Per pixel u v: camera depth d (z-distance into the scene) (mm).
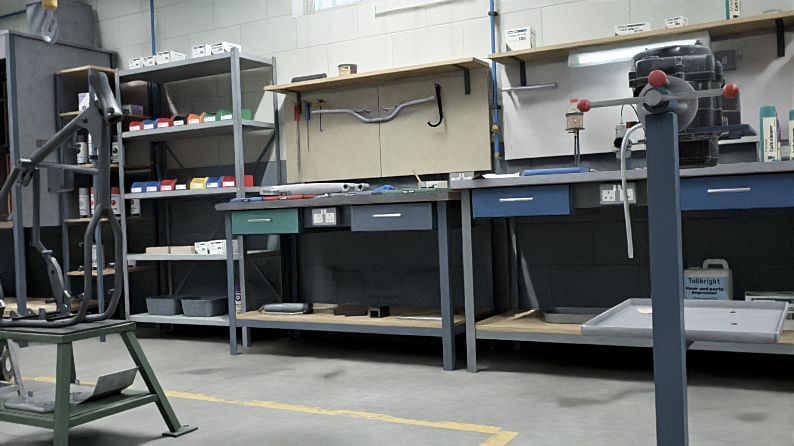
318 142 4677
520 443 2482
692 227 3671
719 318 1690
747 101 3505
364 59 4540
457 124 4219
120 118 2529
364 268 4583
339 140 4602
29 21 5551
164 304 4956
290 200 4022
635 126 1632
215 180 4760
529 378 3411
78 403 2593
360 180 4579
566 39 3943
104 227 5685
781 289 3491
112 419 2988
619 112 3788
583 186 3324
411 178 4409
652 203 1409
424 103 4315
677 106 1444
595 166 3889
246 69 4936
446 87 4245
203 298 5049
